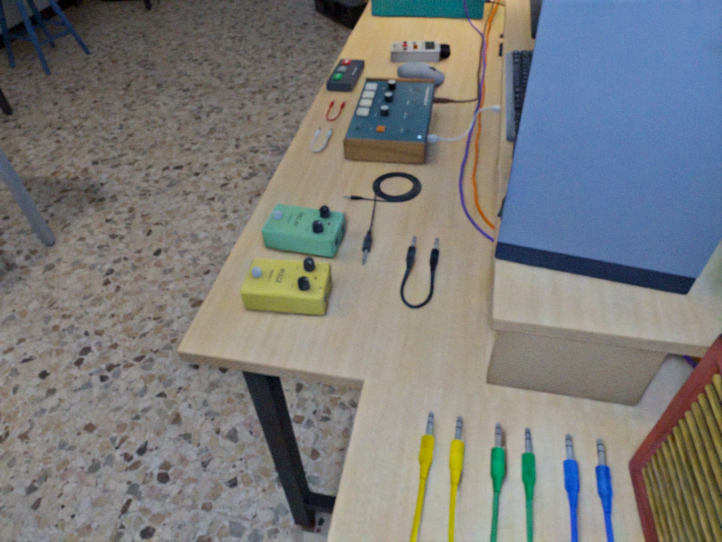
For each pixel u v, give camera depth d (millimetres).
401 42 1305
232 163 2337
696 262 517
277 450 969
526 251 576
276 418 880
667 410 438
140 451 1388
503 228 565
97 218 2097
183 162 2359
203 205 2129
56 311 1752
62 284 1841
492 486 505
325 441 1387
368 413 574
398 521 493
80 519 1270
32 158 2432
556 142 479
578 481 502
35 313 1749
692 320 527
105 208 2141
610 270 557
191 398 1495
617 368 570
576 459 528
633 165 470
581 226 531
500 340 577
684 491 405
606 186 493
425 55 1271
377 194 912
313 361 674
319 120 1106
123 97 2831
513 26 1076
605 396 608
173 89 2875
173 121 2625
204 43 3311
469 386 639
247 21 3549
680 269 528
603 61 420
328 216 811
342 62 1242
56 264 1915
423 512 498
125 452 1387
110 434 1426
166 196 2183
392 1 1470
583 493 505
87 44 3375
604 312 539
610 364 567
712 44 388
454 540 476
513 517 492
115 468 1357
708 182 459
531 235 559
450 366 660
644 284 555
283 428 912
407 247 818
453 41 1366
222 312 738
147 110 2717
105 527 1254
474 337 690
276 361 676
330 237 782
